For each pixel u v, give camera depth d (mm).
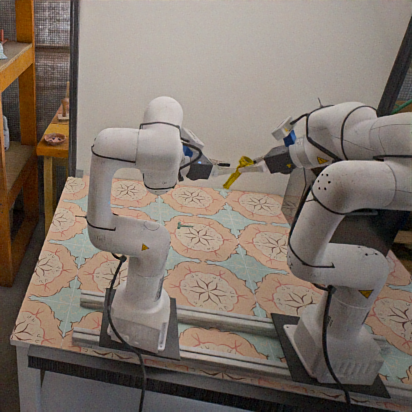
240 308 1047
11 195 1989
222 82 1397
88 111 1547
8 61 1768
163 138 773
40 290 1105
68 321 1013
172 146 764
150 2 1335
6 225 1958
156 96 1467
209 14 1314
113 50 1428
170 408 1342
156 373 890
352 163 674
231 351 935
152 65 1422
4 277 2113
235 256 1224
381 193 649
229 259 1213
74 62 1452
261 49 1326
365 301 776
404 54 1222
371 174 653
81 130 1587
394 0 1194
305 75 1333
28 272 2242
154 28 1367
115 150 785
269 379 867
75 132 1564
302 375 843
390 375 880
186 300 1071
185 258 1217
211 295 1086
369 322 1005
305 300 1069
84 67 1476
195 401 1363
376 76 1290
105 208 839
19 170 2122
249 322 971
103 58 1447
